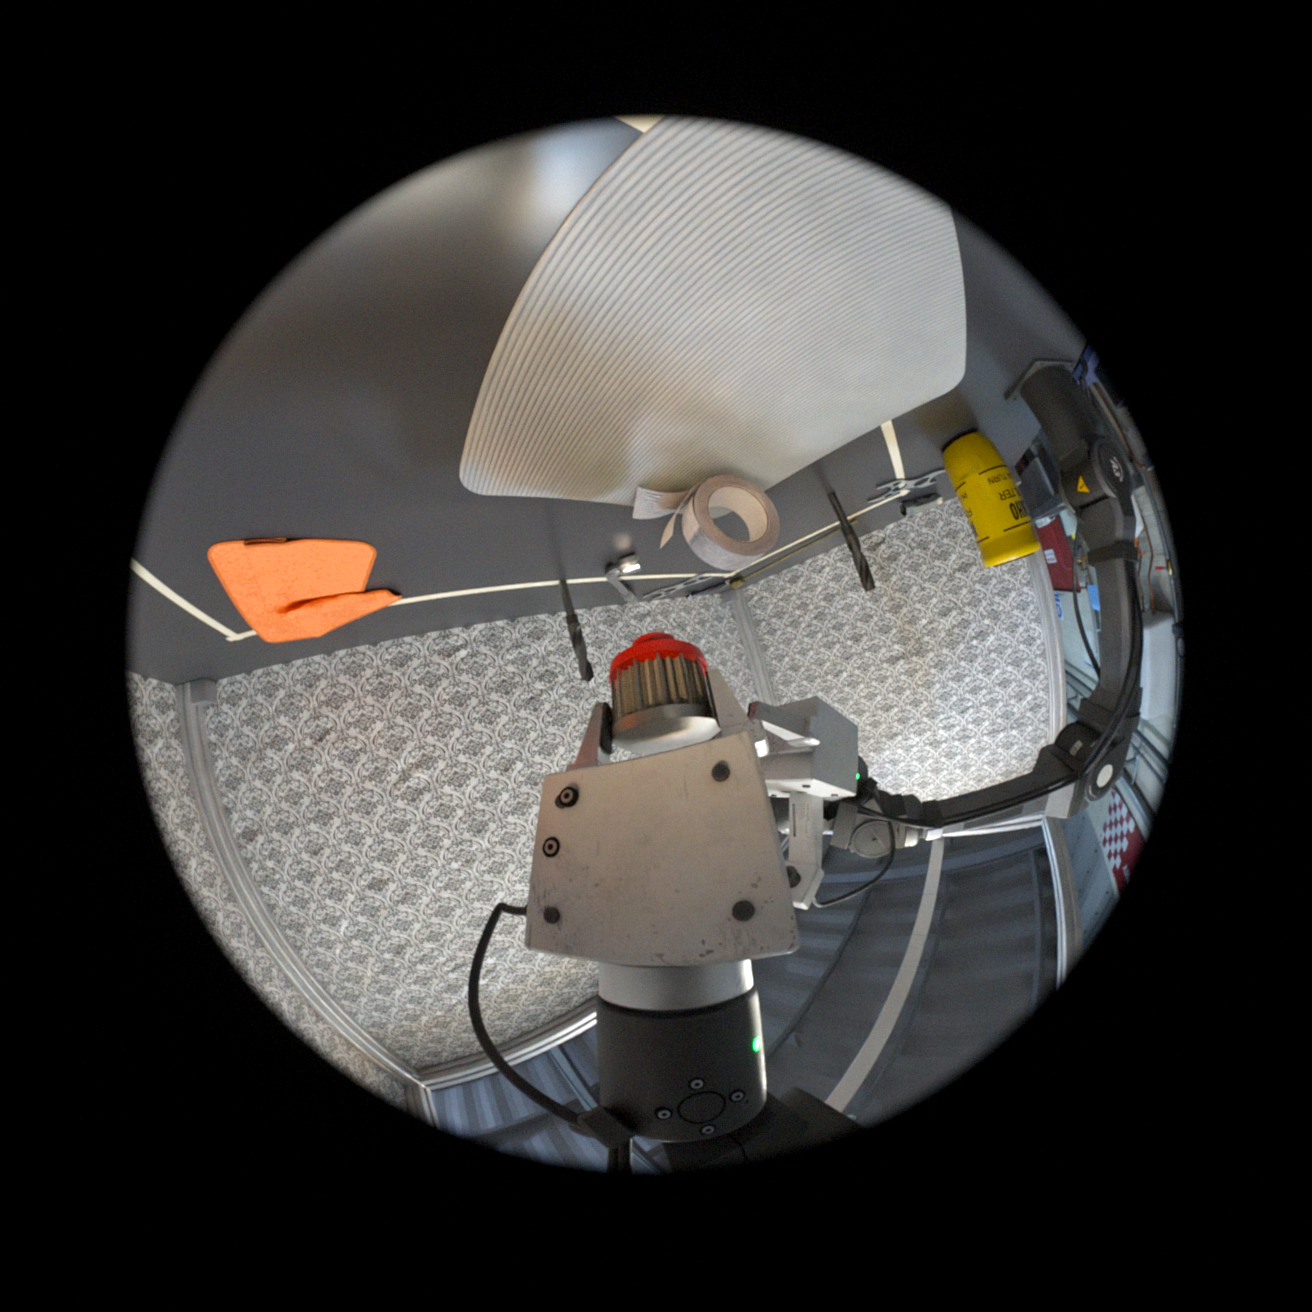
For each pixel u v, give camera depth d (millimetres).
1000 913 948
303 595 163
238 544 69
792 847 207
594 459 191
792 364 127
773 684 934
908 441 225
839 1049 753
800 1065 754
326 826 231
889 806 225
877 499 390
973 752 477
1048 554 977
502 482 179
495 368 93
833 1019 1160
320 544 132
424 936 259
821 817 206
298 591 154
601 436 169
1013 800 123
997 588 404
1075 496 81
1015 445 193
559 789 111
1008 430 163
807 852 194
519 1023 259
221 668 134
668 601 785
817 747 175
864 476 310
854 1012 1109
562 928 68
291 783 211
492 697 469
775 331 102
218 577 68
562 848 91
